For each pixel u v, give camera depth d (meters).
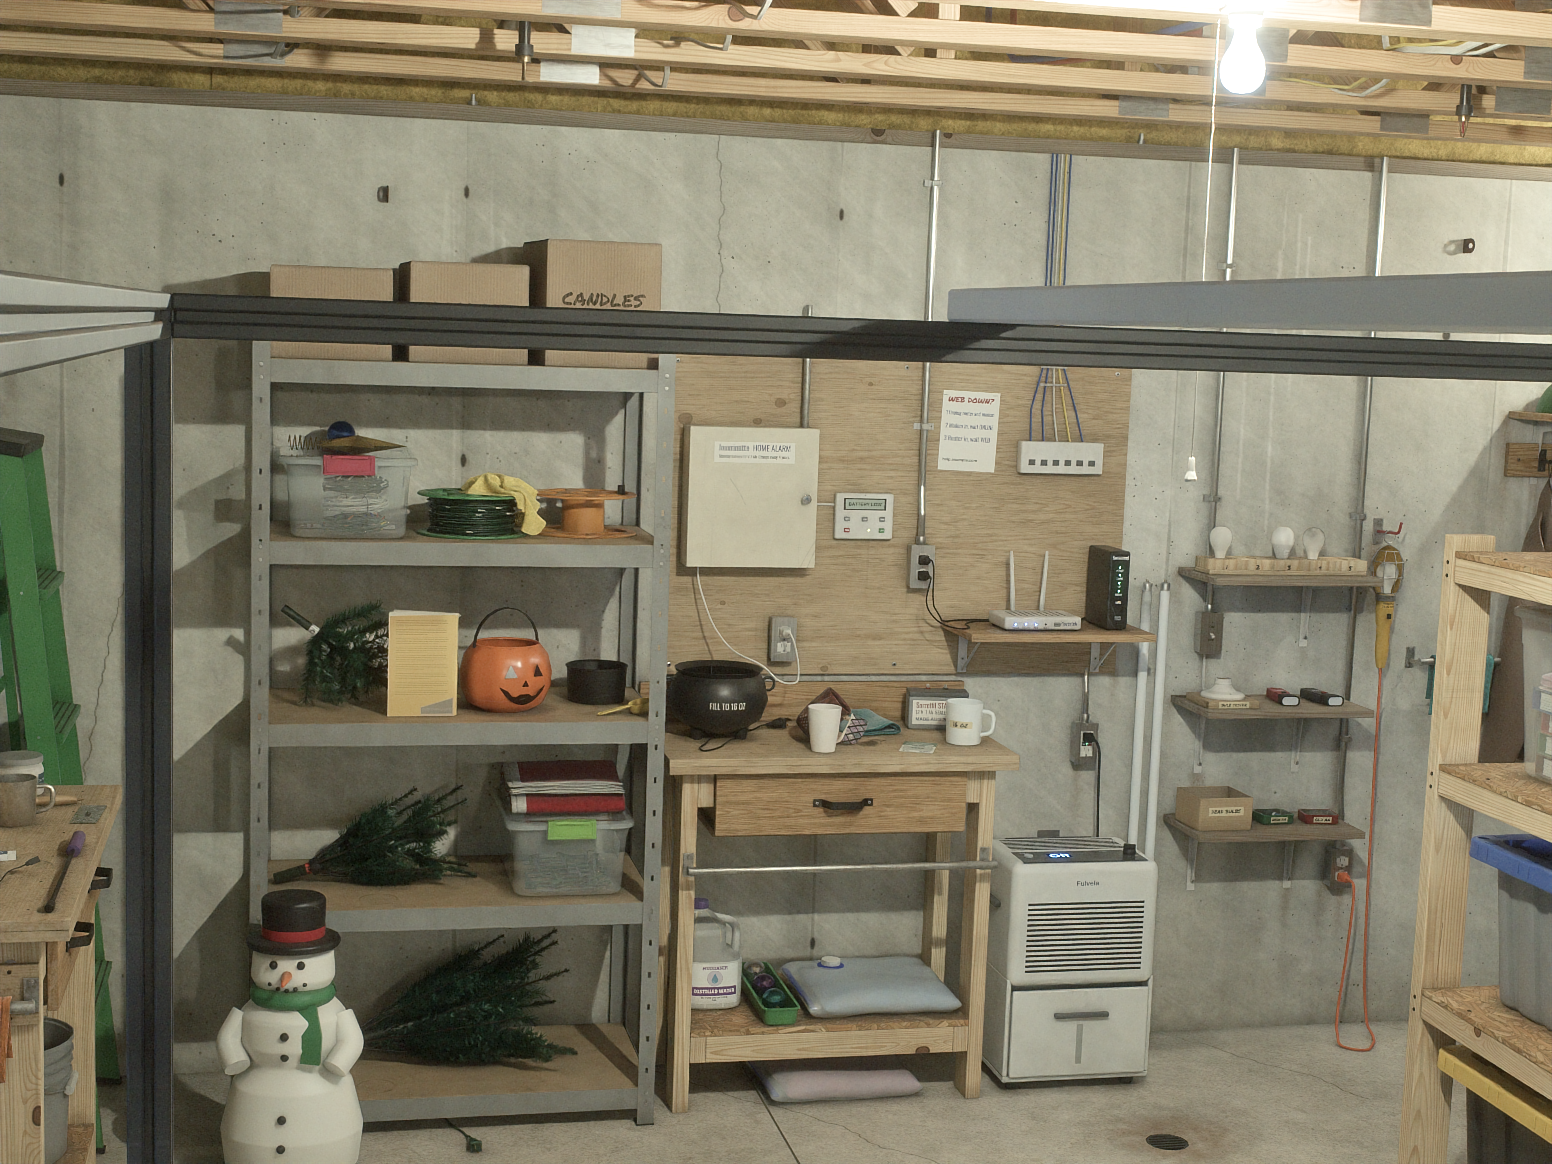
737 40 5.037
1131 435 5.349
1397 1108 5.080
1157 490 5.384
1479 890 5.744
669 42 3.934
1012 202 5.200
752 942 5.302
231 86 4.819
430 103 4.874
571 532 4.796
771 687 5.015
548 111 4.935
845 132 5.097
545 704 4.847
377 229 4.873
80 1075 4.175
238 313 0.932
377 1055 4.940
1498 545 5.620
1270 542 5.473
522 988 4.849
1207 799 5.312
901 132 5.128
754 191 5.055
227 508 4.880
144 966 0.960
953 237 5.179
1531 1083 3.761
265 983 4.327
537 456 5.023
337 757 5.011
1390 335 5.471
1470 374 1.068
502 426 4.995
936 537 5.251
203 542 4.878
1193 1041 5.513
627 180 4.985
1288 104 4.293
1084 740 5.366
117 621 4.859
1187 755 5.499
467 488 4.754
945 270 5.185
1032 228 5.220
